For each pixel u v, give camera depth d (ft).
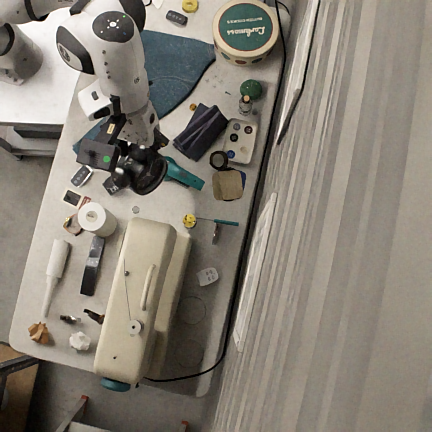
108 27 2.751
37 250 4.935
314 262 1.100
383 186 0.683
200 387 4.742
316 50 2.245
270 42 4.983
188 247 4.691
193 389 4.739
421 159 0.592
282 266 1.702
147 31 5.169
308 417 0.798
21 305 4.857
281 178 2.731
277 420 1.074
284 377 1.127
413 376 0.535
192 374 4.760
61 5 3.371
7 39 4.976
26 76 5.683
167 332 4.574
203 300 4.860
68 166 5.054
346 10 1.438
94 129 5.050
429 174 0.581
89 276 4.833
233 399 2.481
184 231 4.956
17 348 4.797
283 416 1.036
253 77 5.178
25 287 4.883
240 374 2.495
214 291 4.872
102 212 4.486
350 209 0.860
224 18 5.023
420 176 0.588
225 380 3.600
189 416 7.020
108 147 3.054
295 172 2.126
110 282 4.888
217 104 5.138
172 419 7.015
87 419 7.015
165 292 4.619
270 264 2.181
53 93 5.701
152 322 3.984
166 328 4.574
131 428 6.997
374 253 0.656
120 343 3.888
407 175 0.598
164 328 4.573
